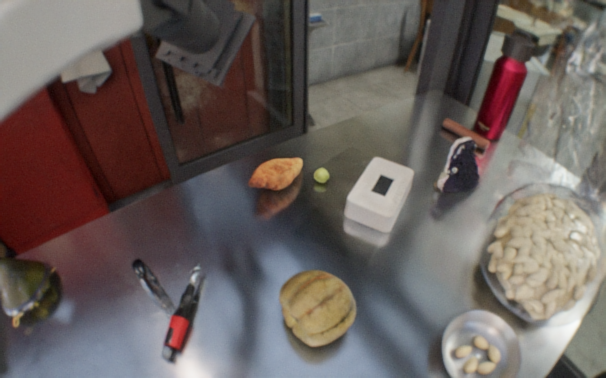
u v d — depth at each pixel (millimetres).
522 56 581
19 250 1373
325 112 2375
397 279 472
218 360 384
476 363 357
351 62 2765
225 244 518
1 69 105
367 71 2938
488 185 621
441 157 683
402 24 2803
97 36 161
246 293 456
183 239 523
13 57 110
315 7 2223
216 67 381
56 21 130
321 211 570
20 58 114
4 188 1150
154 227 540
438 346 395
